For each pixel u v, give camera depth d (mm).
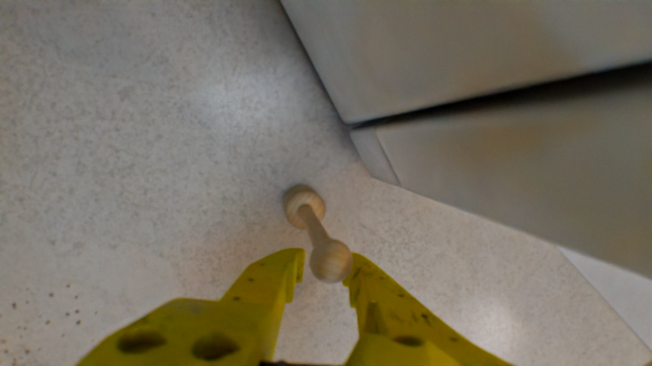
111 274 191
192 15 182
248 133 193
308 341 213
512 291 231
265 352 61
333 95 171
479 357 64
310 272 208
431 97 81
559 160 53
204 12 182
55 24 172
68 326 190
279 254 112
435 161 97
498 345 234
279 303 92
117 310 193
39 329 188
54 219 183
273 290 89
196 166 191
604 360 249
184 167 190
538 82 51
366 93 122
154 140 186
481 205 85
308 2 130
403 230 214
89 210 185
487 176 75
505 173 68
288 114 195
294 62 192
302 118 196
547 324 238
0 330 185
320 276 95
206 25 183
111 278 191
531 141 56
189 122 188
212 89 187
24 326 187
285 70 192
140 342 50
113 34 177
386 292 92
